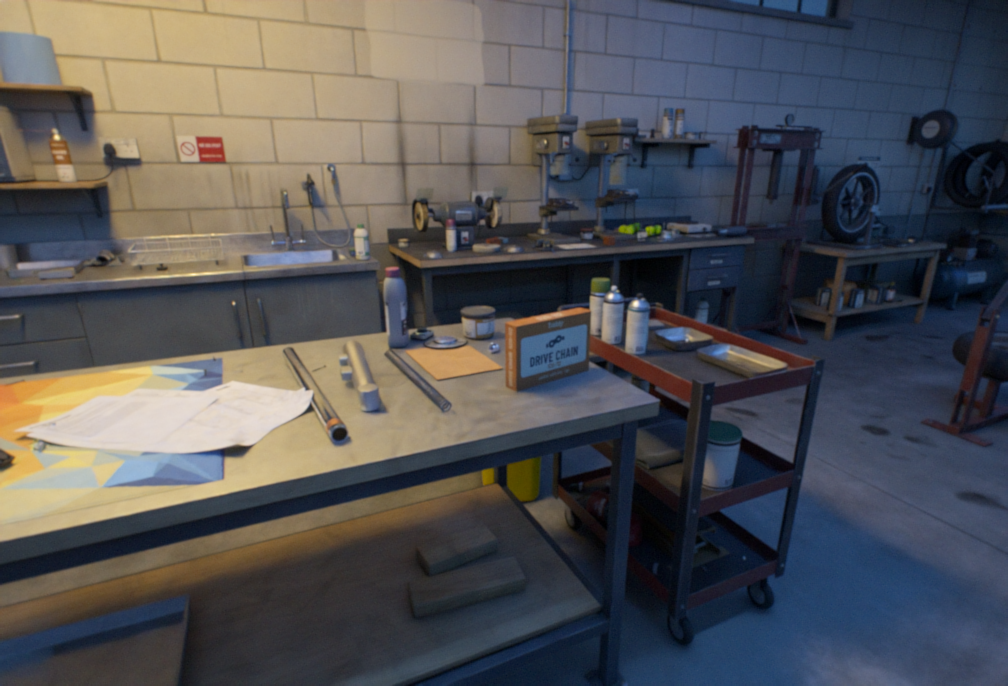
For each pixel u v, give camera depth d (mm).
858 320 5262
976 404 3373
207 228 2971
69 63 2546
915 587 1949
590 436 1267
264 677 1294
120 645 1373
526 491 2392
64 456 1030
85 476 966
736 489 1584
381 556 1692
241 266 2652
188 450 1052
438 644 1385
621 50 3694
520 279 3872
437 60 3217
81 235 2750
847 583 1965
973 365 2923
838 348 4461
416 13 3098
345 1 2939
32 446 1056
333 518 2303
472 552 1665
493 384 1379
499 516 1886
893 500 2452
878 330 4950
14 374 2315
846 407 3383
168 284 2436
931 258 4988
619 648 1534
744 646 1707
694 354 1786
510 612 1485
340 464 1012
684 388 1462
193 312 2532
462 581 1529
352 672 1308
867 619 1811
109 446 1065
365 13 2992
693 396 1430
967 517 2337
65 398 1278
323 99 3029
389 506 2385
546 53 3484
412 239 3443
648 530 1947
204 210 2945
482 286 3763
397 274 1578
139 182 2787
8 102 2496
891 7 4620
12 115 2419
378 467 1031
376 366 1494
